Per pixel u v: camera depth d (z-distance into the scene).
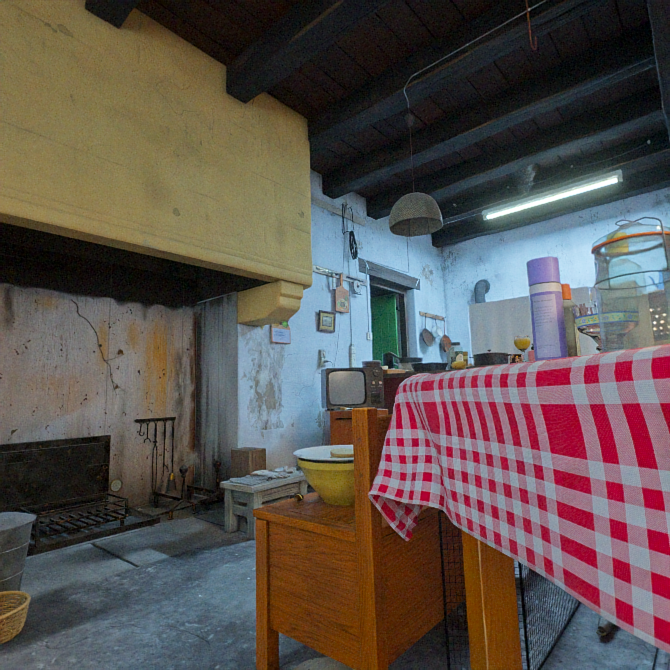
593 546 0.445
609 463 0.432
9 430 2.532
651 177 4.171
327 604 1.048
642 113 3.063
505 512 0.603
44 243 2.775
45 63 1.939
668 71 2.112
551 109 3.245
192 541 2.264
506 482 0.599
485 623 0.847
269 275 2.817
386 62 2.738
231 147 2.685
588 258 4.721
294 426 3.488
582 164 3.931
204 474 3.295
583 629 1.335
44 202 1.871
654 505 0.391
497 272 5.366
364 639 0.957
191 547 2.176
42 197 1.870
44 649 1.315
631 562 0.406
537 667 1.143
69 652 1.295
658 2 1.731
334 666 1.161
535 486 0.539
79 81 2.042
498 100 3.041
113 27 2.197
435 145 3.334
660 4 1.741
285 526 1.163
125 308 3.121
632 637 1.285
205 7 2.310
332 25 2.225
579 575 0.463
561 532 0.492
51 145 1.917
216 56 2.642
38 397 2.659
